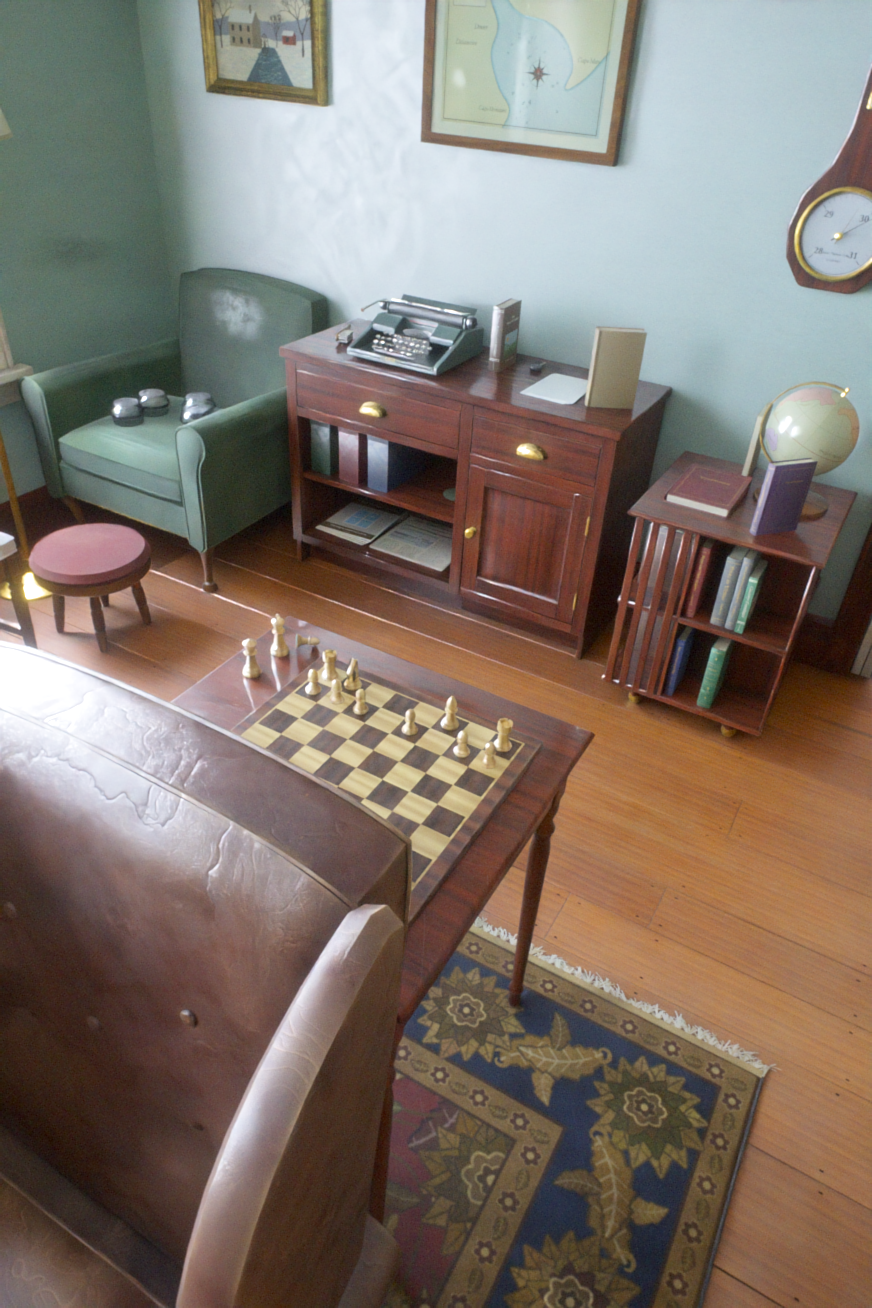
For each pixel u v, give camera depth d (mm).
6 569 2417
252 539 3416
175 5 2943
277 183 3066
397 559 3084
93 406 3156
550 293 2776
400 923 755
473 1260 1471
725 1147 1641
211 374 3371
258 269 3273
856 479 2593
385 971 716
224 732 913
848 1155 1650
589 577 2687
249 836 815
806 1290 1472
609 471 2489
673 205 2488
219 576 3183
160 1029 942
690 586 2373
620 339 2431
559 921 2038
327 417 2890
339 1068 661
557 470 2568
